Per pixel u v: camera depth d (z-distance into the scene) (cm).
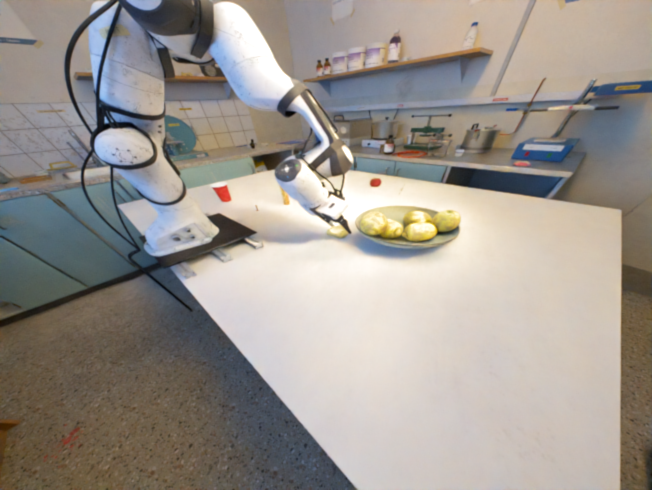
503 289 49.5
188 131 157.5
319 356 38.4
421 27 134.7
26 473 75.4
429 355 37.5
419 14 131.7
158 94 45.8
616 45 97.1
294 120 240.2
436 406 31.1
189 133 158.5
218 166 159.1
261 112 212.8
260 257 65.7
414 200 98.0
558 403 30.7
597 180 125.7
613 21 94.2
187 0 33.6
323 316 45.7
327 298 50.0
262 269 60.6
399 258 61.6
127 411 89.9
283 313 47.0
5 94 119.6
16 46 114.4
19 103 123.1
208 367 103.9
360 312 46.1
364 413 30.9
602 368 34.3
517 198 93.8
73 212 122.6
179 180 58.7
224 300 51.2
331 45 175.3
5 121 123.2
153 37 39.8
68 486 72.1
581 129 118.1
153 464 75.7
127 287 157.1
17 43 114.2
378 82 169.4
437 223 60.9
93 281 145.5
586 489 23.9
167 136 152.0
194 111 176.9
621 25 93.6
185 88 167.0
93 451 79.5
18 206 107.2
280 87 42.6
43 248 121.0
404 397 32.3
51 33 119.0
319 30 174.3
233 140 208.2
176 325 126.0
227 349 111.4
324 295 50.9
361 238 72.1
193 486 70.6
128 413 89.3
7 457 79.3
